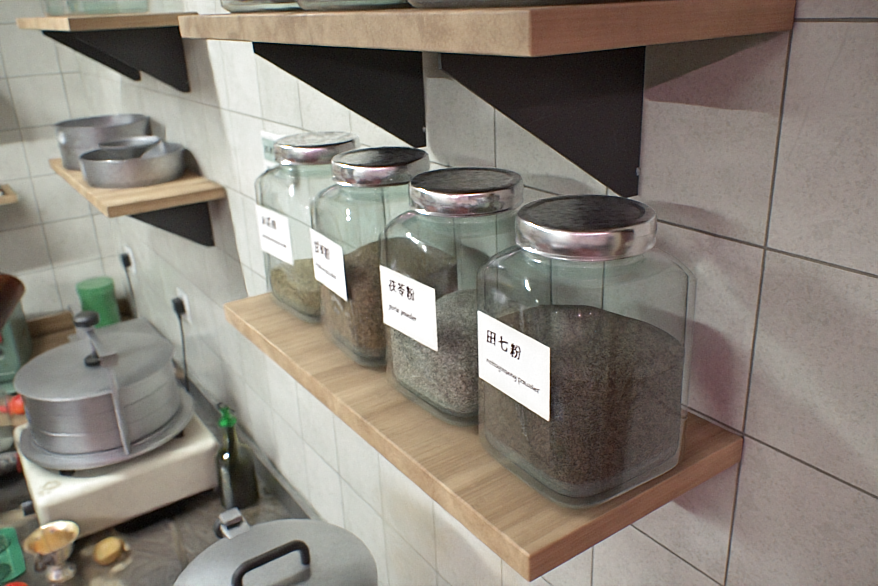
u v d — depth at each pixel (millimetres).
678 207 591
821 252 503
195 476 1614
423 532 1115
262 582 842
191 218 1575
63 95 2383
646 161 606
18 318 2267
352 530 1358
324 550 891
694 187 574
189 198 1443
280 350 770
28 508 1506
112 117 1820
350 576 852
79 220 2510
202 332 1901
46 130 2383
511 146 739
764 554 603
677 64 560
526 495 531
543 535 491
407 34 445
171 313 2137
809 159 494
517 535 492
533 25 361
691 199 579
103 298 2461
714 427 602
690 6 419
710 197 564
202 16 722
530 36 362
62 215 2477
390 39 462
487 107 755
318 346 774
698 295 595
